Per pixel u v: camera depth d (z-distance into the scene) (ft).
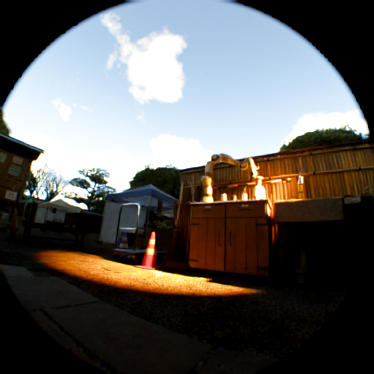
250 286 4.829
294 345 1.608
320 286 4.575
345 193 5.906
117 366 1.247
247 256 5.698
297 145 51.511
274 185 7.493
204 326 2.272
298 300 3.414
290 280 5.700
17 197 10.956
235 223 6.223
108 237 23.079
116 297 3.158
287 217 5.177
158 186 71.629
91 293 3.150
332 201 4.602
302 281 4.599
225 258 6.125
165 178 73.437
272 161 7.823
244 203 6.250
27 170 11.562
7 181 10.448
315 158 6.834
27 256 5.739
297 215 5.038
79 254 8.753
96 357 1.328
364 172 5.656
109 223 23.477
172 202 22.428
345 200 4.409
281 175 7.450
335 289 3.984
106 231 22.936
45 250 8.169
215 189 8.935
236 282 5.374
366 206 3.906
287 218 5.170
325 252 5.739
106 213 23.147
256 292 4.237
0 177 10.040
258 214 5.892
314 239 6.133
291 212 5.150
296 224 5.635
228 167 8.905
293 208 5.145
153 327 2.122
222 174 8.993
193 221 7.135
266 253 5.418
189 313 2.762
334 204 4.555
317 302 3.272
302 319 2.415
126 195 21.159
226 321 2.482
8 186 10.488
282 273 4.932
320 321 2.177
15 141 10.221
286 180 7.260
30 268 4.097
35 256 5.996
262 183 7.333
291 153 7.425
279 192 7.311
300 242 6.352
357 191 5.672
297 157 7.271
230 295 3.921
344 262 4.125
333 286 4.361
